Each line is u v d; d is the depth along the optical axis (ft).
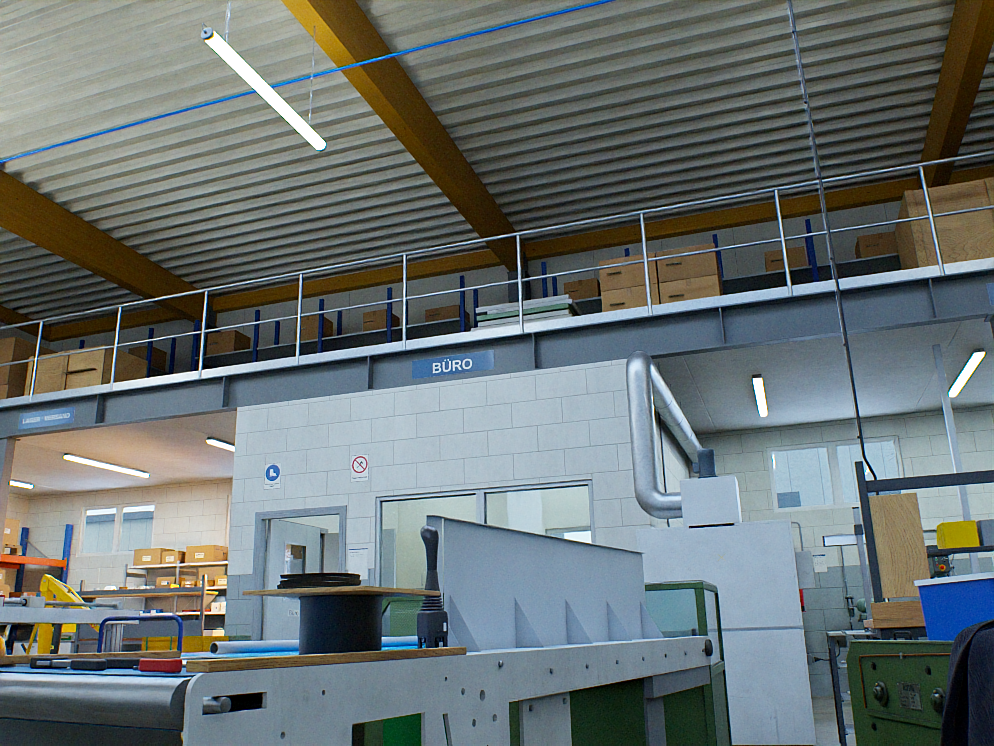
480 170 35.441
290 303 45.952
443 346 28.430
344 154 34.464
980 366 27.993
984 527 13.148
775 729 18.370
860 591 33.072
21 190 35.299
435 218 39.715
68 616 16.285
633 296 28.115
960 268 23.723
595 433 25.798
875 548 13.594
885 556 13.523
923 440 33.792
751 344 25.107
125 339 49.212
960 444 33.295
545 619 9.399
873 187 36.760
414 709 5.554
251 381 30.950
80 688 4.537
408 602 14.033
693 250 27.860
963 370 27.759
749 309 25.626
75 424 33.221
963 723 6.709
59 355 34.203
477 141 33.631
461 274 42.924
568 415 26.237
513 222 40.334
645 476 21.069
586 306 37.659
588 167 35.735
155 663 4.606
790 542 19.324
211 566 42.572
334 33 24.307
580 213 39.357
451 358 28.493
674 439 32.712
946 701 6.739
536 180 36.465
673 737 12.165
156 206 38.220
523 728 7.036
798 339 24.775
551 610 9.564
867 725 8.767
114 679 4.495
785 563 19.235
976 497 32.596
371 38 26.811
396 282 43.981
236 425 30.215
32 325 49.506
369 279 44.120
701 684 11.101
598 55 28.678
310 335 41.607
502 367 27.799
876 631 13.819
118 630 17.496
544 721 7.373
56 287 45.690
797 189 37.258
